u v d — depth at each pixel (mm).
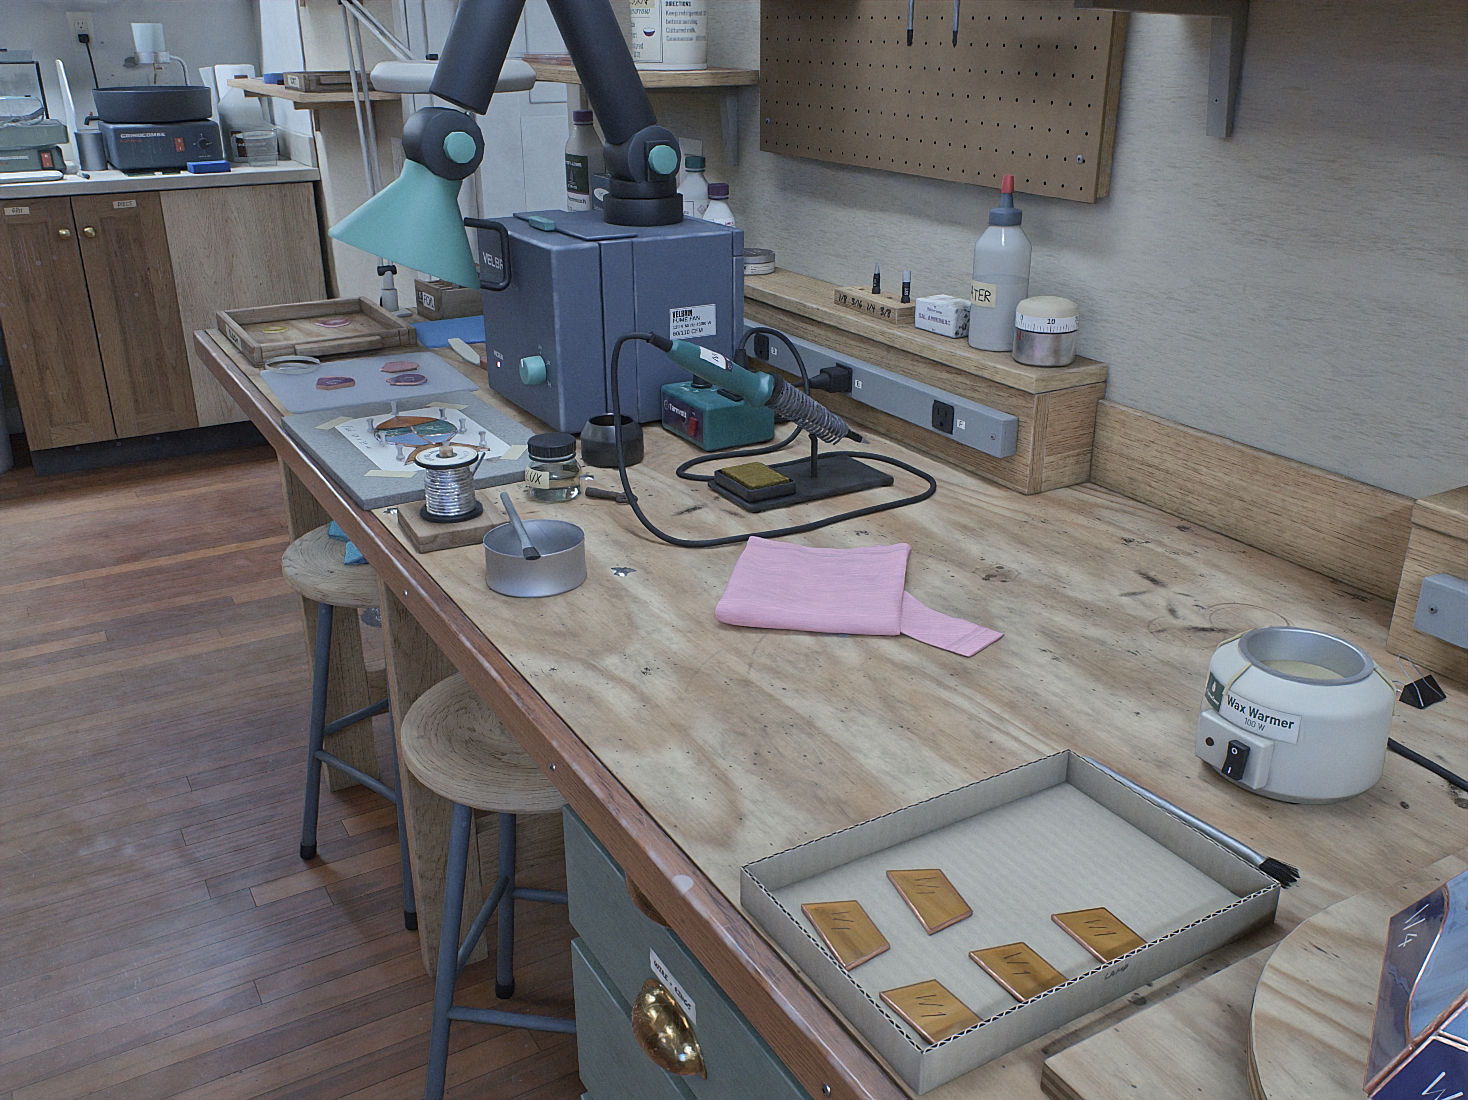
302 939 1953
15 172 3698
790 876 716
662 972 984
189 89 4018
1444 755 848
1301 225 1085
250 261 3933
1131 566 1139
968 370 1337
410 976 1878
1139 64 1197
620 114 1466
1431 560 938
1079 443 1318
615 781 820
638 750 854
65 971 1888
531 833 1877
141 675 2734
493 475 1326
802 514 1257
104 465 3990
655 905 758
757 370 1716
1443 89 961
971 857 740
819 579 1090
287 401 1620
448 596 1086
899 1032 583
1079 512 1262
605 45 1426
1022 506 1278
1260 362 1147
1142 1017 601
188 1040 1761
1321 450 1112
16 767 2399
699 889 718
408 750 1410
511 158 3137
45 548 3385
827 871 728
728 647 993
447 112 1362
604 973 1134
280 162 4069
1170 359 1235
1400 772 829
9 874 2101
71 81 4063
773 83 1675
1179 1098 556
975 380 1337
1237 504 1183
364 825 2228
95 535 3469
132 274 3781
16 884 2077
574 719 892
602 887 1068
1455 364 995
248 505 3681
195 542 3423
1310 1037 553
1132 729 879
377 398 1632
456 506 1188
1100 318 1302
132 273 3780
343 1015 1805
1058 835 760
